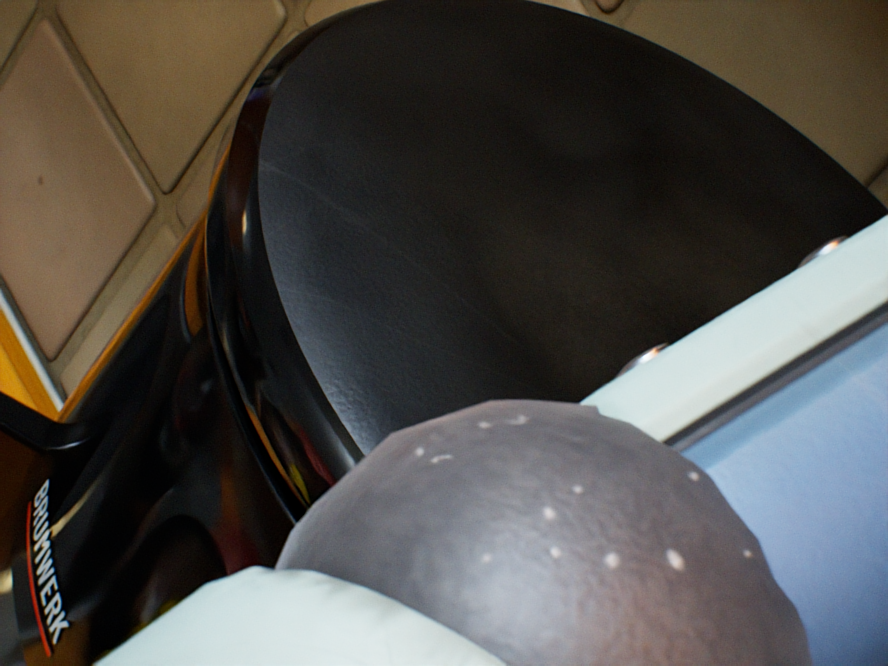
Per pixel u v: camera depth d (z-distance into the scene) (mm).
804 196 461
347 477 85
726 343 86
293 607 77
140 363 413
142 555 401
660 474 81
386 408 367
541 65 444
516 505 79
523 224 410
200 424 390
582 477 80
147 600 401
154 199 721
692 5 578
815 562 82
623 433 83
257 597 78
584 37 458
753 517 82
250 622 77
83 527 417
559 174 425
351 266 383
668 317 415
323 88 409
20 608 432
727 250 436
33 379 760
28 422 457
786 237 448
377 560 80
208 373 390
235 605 78
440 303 387
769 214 450
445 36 435
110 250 736
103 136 733
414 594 78
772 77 564
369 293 381
